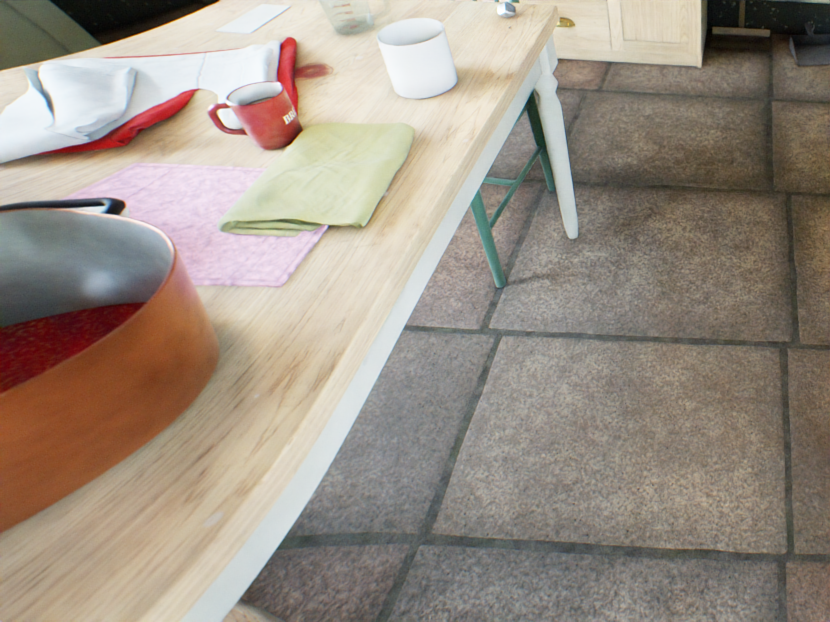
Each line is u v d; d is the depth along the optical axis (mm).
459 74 1250
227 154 1017
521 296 1772
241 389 693
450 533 1271
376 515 1290
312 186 922
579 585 1208
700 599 1200
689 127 2479
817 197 2176
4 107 1085
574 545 1268
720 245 1966
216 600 657
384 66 1262
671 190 2167
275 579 1214
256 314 771
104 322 738
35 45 2118
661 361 1624
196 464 634
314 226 879
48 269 727
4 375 698
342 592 1191
